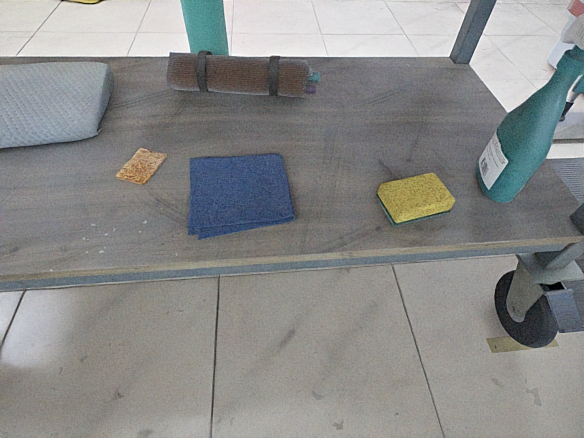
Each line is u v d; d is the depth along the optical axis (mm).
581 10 1328
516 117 513
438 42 1614
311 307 751
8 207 508
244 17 1666
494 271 836
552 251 596
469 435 615
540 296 626
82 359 657
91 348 671
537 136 480
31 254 461
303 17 1705
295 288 777
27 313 706
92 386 630
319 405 631
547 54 1600
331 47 1523
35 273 446
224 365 665
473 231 530
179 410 614
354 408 632
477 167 610
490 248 543
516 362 701
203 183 546
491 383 673
